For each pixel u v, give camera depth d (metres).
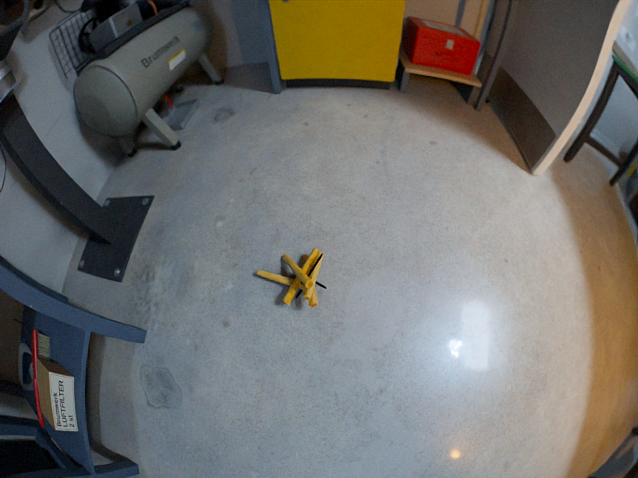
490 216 0.659
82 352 0.306
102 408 0.411
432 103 0.947
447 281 0.575
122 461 0.308
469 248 0.614
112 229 0.655
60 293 0.579
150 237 0.675
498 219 0.653
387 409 0.447
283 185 0.738
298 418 0.446
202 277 0.608
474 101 0.979
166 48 0.616
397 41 0.736
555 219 0.645
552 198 0.690
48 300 0.235
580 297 0.503
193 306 0.571
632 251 0.528
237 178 0.763
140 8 0.517
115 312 0.559
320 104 0.944
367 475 0.373
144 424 0.413
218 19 0.938
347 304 0.564
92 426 0.367
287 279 0.569
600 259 0.550
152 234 0.680
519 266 0.578
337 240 0.643
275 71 0.897
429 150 0.795
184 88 1.162
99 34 0.365
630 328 0.359
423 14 0.857
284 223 0.674
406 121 0.876
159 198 0.749
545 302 0.518
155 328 0.542
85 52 0.404
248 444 0.415
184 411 0.445
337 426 0.435
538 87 0.588
